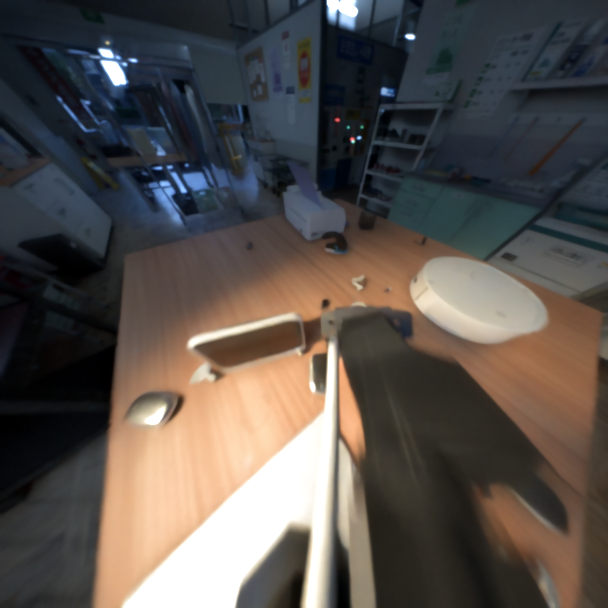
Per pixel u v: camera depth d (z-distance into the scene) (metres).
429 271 0.531
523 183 1.160
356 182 4.076
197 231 2.404
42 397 0.514
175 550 0.234
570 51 1.008
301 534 0.233
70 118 3.789
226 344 0.295
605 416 0.968
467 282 0.498
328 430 0.067
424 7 1.356
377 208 2.576
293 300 0.556
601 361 1.138
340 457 0.293
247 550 0.229
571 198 1.137
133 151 2.367
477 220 1.372
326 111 2.750
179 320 0.495
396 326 0.228
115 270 1.783
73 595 0.584
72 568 0.619
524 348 0.452
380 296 0.575
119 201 3.154
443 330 0.487
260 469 0.289
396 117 1.847
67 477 0.772
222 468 0.290
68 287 1.206
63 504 0.719
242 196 3.466
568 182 1.164
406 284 0.619
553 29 1.017
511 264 1.269
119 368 0.399
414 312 0.530
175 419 0.335
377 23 3.374
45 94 3.425
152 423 0.313
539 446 0.316
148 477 0.281
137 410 0.324
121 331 0.467
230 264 0.683
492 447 0.050
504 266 1.306
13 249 1.424
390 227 0.940
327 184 3.532
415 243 0.824
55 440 0.721
